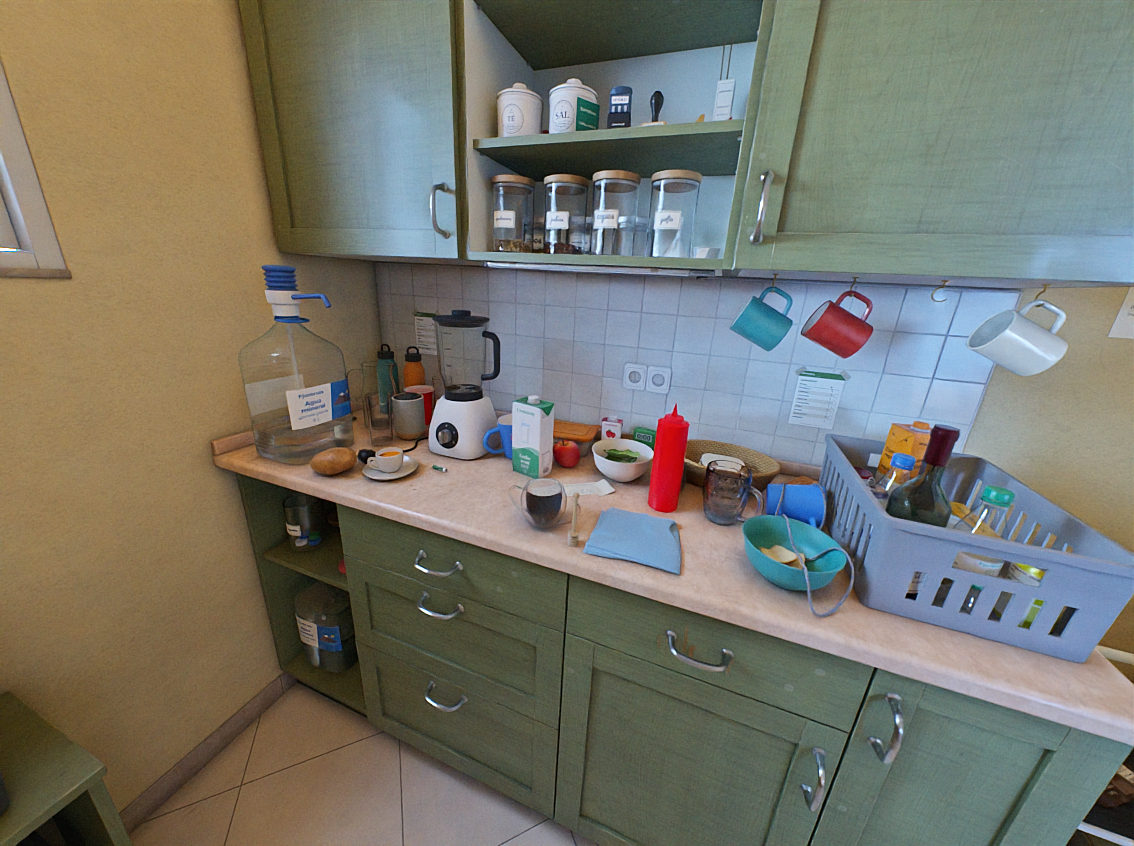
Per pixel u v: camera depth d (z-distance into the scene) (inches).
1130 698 20.22
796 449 42.90
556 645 32.07
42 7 27.24
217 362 40.00
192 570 40.71
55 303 29.72
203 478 40.39
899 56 22.77
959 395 36.71
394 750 47.00
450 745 41.78
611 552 28.61
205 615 42.48
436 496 35.30
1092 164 21.31
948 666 21.48
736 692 27.45
